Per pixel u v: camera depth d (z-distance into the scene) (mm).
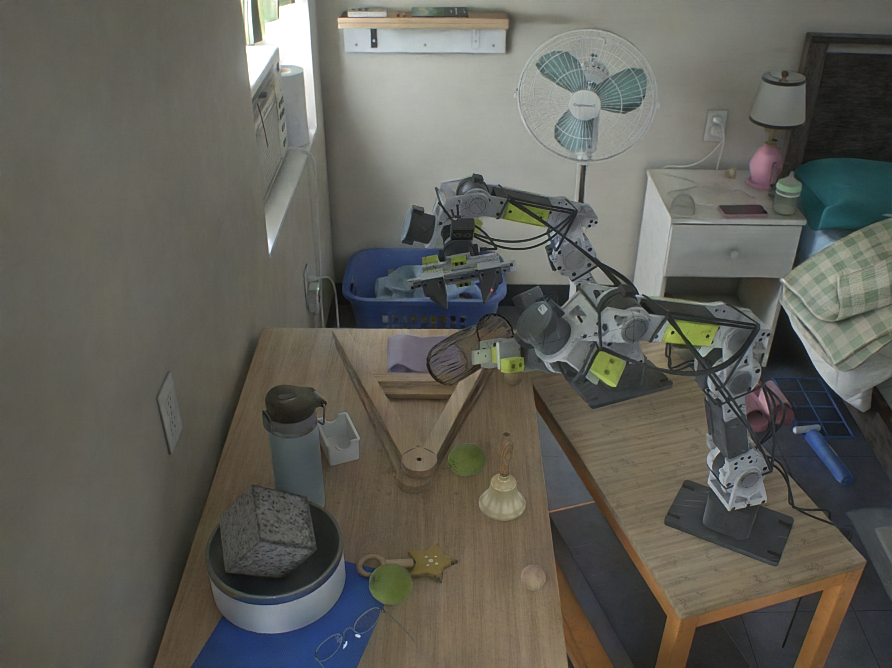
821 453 2704
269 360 1882
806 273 2439
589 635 1995
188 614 1318
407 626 1305
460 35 2888
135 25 1207
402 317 3147
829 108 2982
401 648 1272
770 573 1486
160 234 1332
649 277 3134
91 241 1070
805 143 3037
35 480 923
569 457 1798
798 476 2663
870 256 2365
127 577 1195
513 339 1331
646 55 2941
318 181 2964
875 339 2153
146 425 1275
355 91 3015
